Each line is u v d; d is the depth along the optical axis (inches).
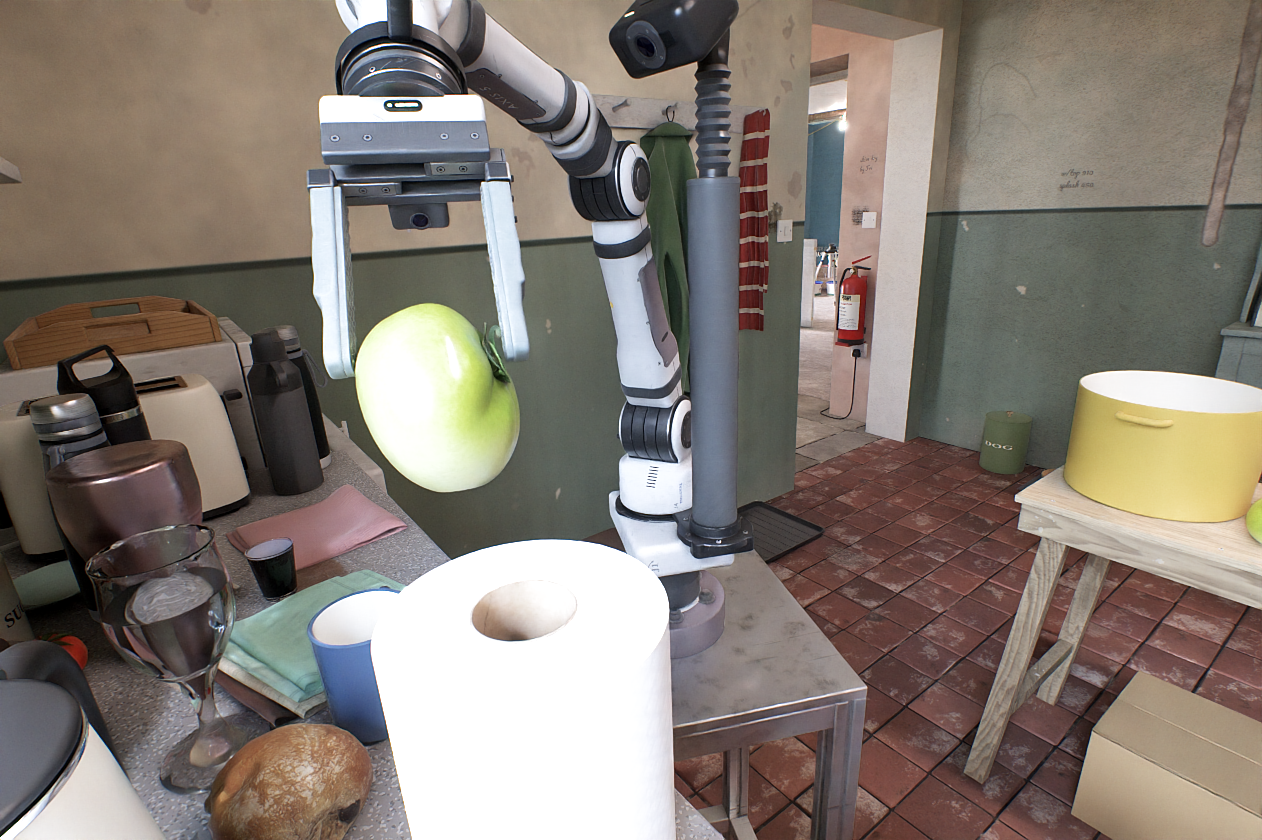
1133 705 53.70
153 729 20.74
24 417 30.34
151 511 22.01
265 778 15.86
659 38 20.71
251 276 60.50
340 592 27.01
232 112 56.62
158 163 54.39
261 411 37.00
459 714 8.47
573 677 9.06
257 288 61.03
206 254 57.97
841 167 449.09
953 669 72.40
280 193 60.30
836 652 32.06
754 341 104.47
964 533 101.72
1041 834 52.99
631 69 22.79
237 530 33.86
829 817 31.93
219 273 58.91
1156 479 42.55
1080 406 47.01
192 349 41.52
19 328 42.10
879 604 85.15
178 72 53.73
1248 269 94.07
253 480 41.40
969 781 58.28
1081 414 46.84
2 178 30.00
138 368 40.01
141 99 52.72
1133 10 97.65
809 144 461.35
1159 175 99.89
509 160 72.86
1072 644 63.30
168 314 41.32
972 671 71.92
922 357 137.37
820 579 91.31
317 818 15.94
